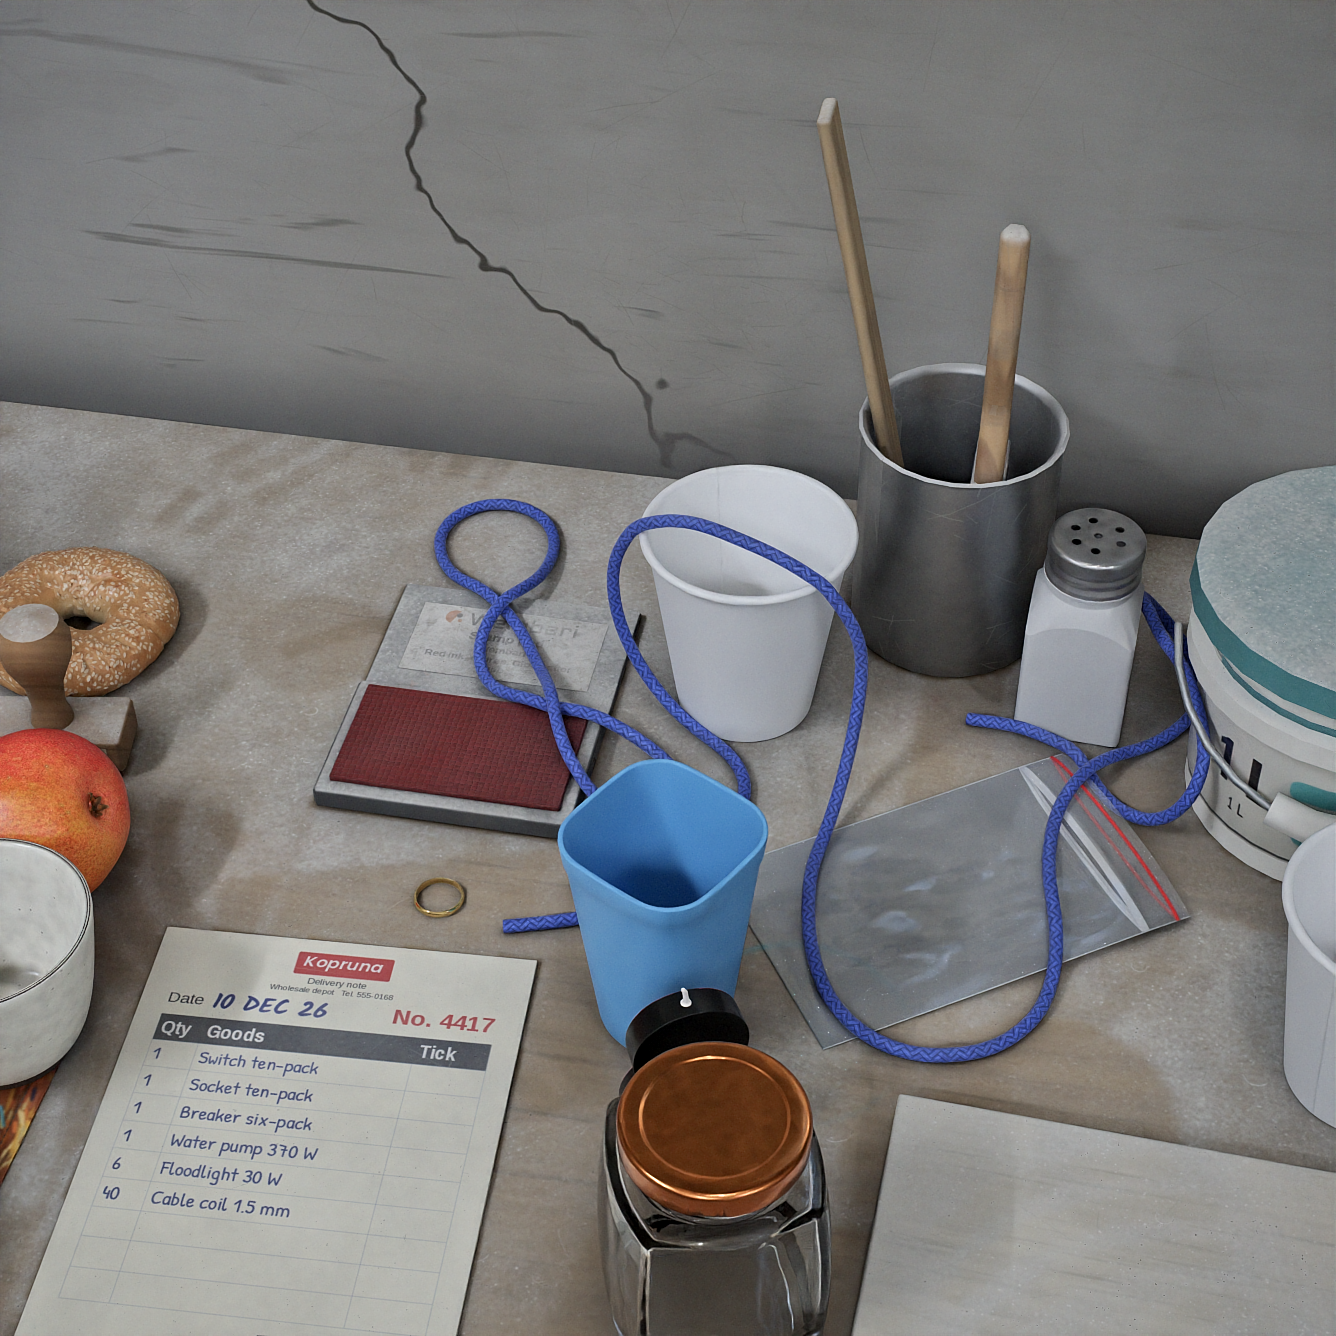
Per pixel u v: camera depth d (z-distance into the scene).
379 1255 0.810
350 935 0.921
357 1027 0.884
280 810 0.972
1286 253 1.017
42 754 0.894
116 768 0.918
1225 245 1.020
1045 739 0.987
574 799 0.961
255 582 1.081
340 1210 0.823
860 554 1.022
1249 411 1.075
